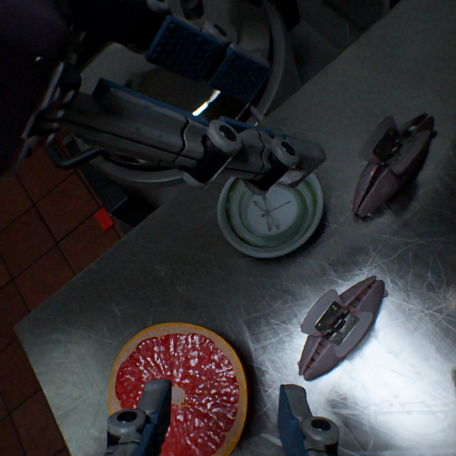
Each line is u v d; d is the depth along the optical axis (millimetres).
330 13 930
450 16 397
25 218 1656
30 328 451
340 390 344
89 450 396
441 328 333
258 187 208
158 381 219
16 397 1460
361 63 413
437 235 352
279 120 425
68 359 428
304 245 383
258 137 191
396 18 414
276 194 396
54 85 120
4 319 1561
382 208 371
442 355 329
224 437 315
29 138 132
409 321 341
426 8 407
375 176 372
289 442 194
